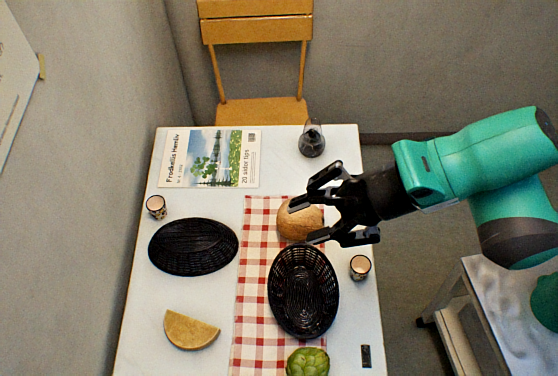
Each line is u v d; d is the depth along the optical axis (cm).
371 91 203.9
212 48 172.0
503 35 179.6
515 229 59.4
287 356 108.5
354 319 113.1
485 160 56.4
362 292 116.7
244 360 108.2
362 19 173.7
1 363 69.6
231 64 191.5
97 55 106.8
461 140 58.6
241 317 113.6
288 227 117.0
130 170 128.5
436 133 226.9
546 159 55.2
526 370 121.4
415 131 225.8
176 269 119.1
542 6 169.2
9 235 72.0
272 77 197.3
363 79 198.2
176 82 184.4
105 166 110.7
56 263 86.5
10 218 72.3
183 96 196.8
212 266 119.1
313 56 188.0
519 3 168.1
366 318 113.1
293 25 166.3
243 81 199.1
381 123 221.1
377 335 110.9
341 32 178.5
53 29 86.5
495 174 56.7
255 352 109.2
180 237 119.4
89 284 100.9
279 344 110.0
